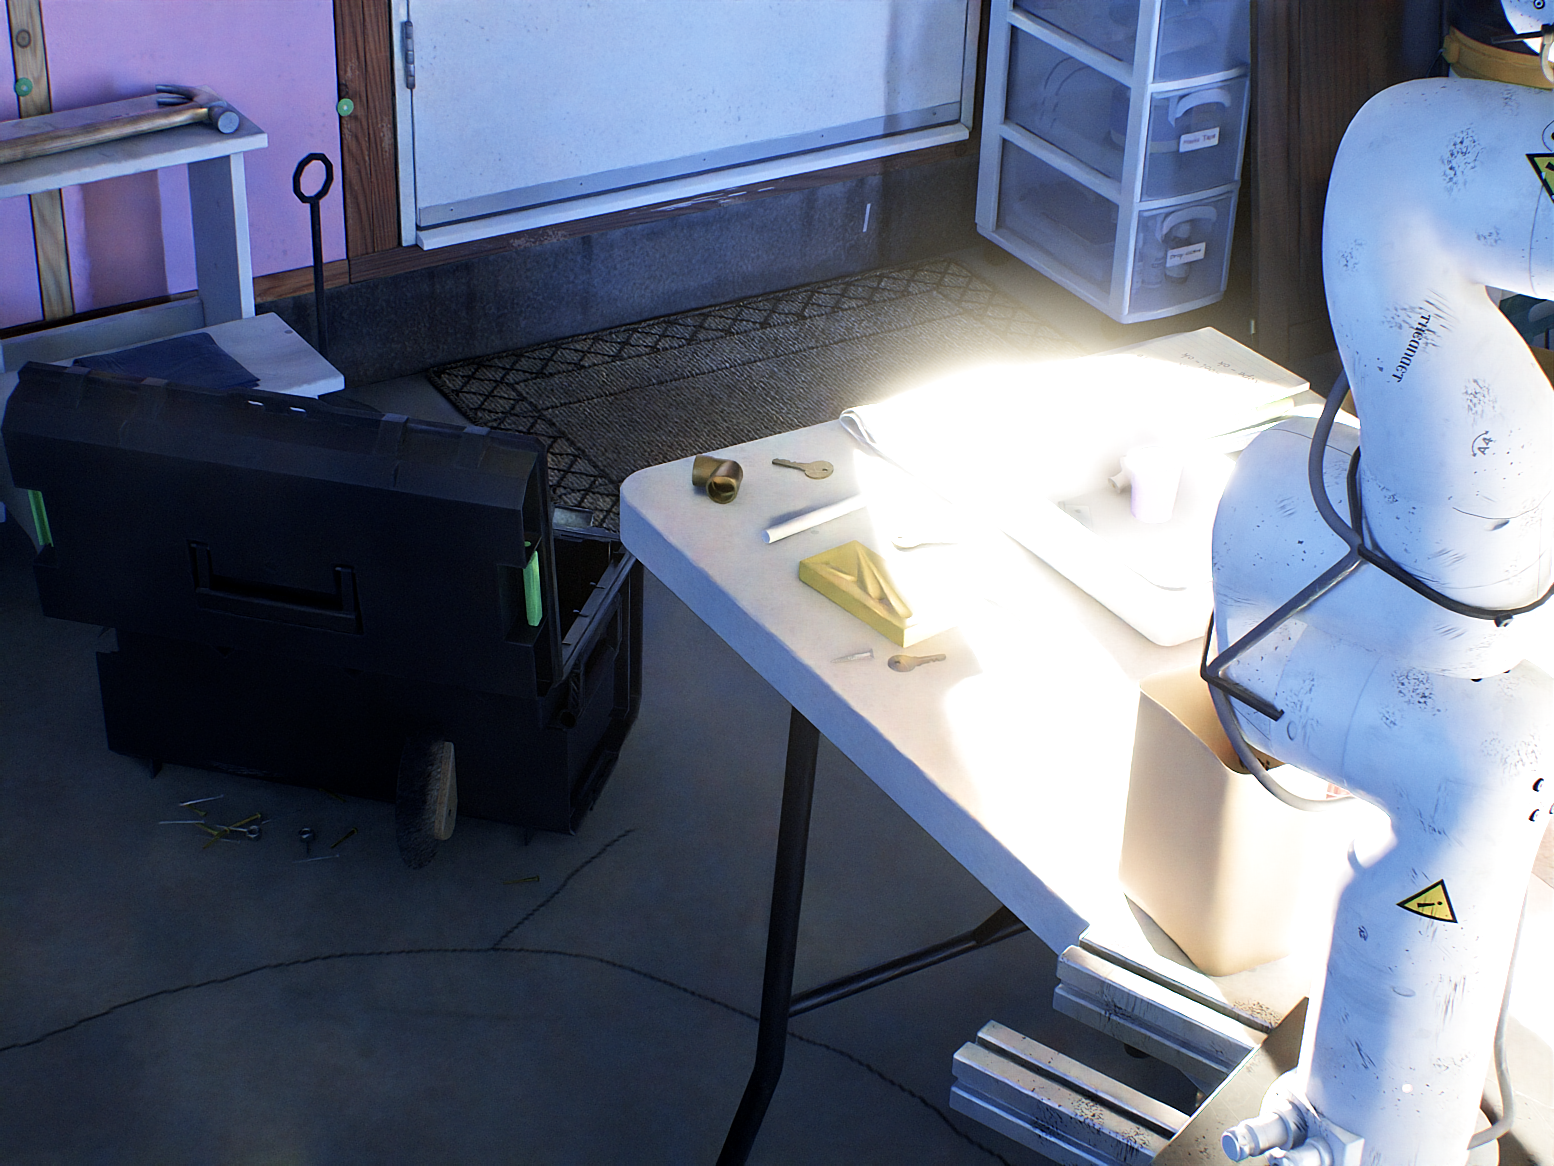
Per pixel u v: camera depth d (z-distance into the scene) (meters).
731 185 4.063
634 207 4.018
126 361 3.388
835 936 2.879
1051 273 4.176
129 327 3.592
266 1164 2.562
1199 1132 1.485
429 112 3.770
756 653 2.021
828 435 2.256
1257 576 1.287
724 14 3.947
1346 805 1.430
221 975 2.793
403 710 2.939
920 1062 2.713
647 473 2.191
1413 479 1.181
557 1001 2.775
